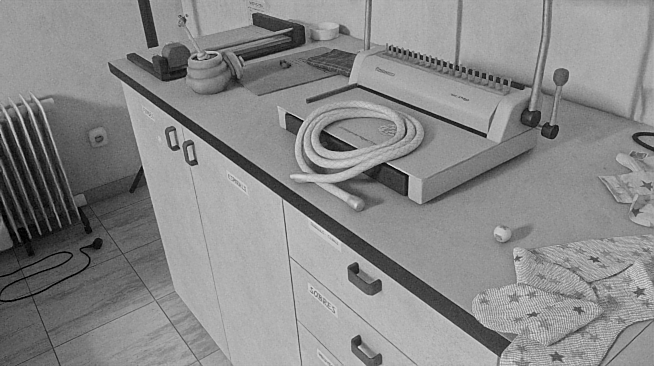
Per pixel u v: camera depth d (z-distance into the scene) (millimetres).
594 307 555
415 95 947
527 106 835
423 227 730
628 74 968
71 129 2403
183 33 2548
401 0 1361
